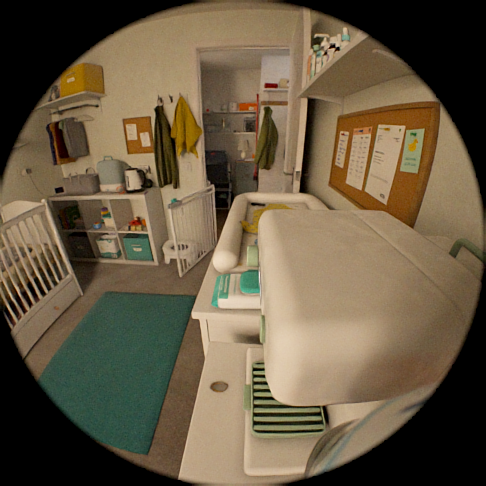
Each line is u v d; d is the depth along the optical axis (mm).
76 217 2222
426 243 179
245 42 1578
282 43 1561
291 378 108
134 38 1589
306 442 255
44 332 1397
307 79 855
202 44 1602
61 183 2216
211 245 2488
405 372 102
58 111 1763
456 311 103
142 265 2255
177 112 1817
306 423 274
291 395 115
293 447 250
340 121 890
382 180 581
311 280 134
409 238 188
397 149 504
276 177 3392
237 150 3895
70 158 2058
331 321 105
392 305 112
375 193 621
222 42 1587
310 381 105
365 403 187
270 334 117
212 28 1545
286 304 119
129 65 1710
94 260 2299
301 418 270
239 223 790
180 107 1794
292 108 1462
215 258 587
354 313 108
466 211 315
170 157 1978
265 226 227
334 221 225
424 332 97
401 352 97
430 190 412
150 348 1344
